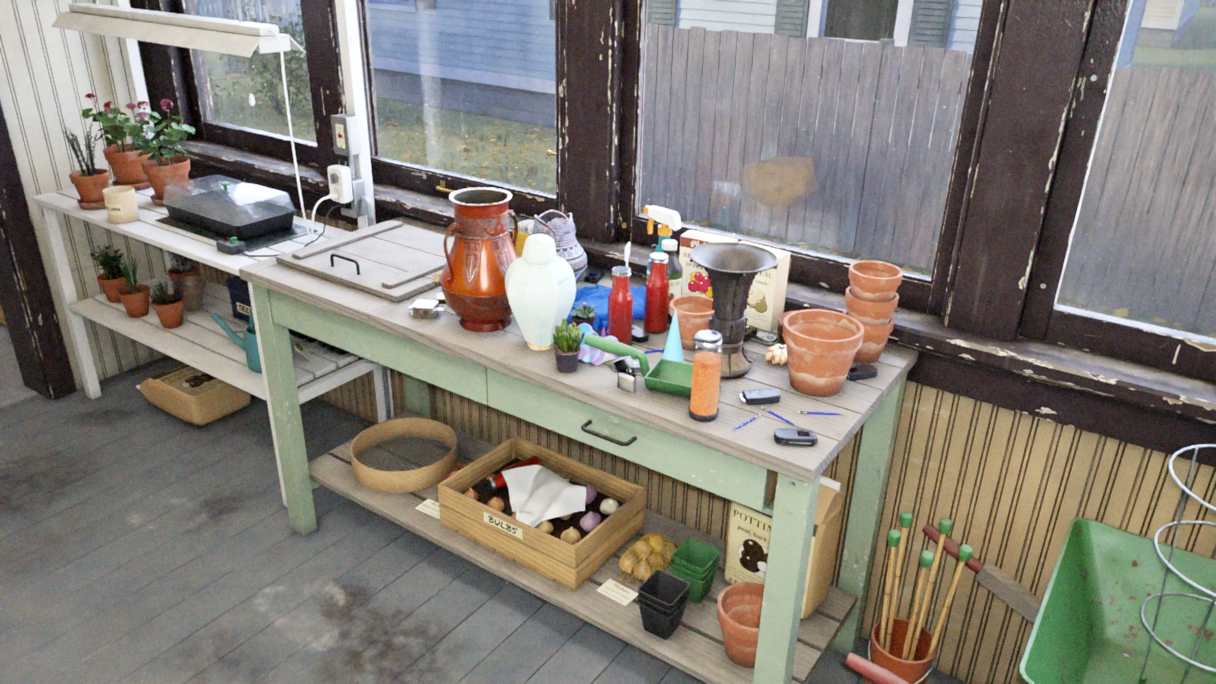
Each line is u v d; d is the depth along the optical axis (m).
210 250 2.631
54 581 2.481
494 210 1.893
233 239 2.599
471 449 2.779
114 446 3.117
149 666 2.207
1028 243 1.781
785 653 1.733
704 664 1.987
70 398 3.419
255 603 2.418
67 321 3.294
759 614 2.042
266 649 2.267
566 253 2.154
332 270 2.281
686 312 1.889
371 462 2.700
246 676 2.185
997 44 1.695
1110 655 1.762
